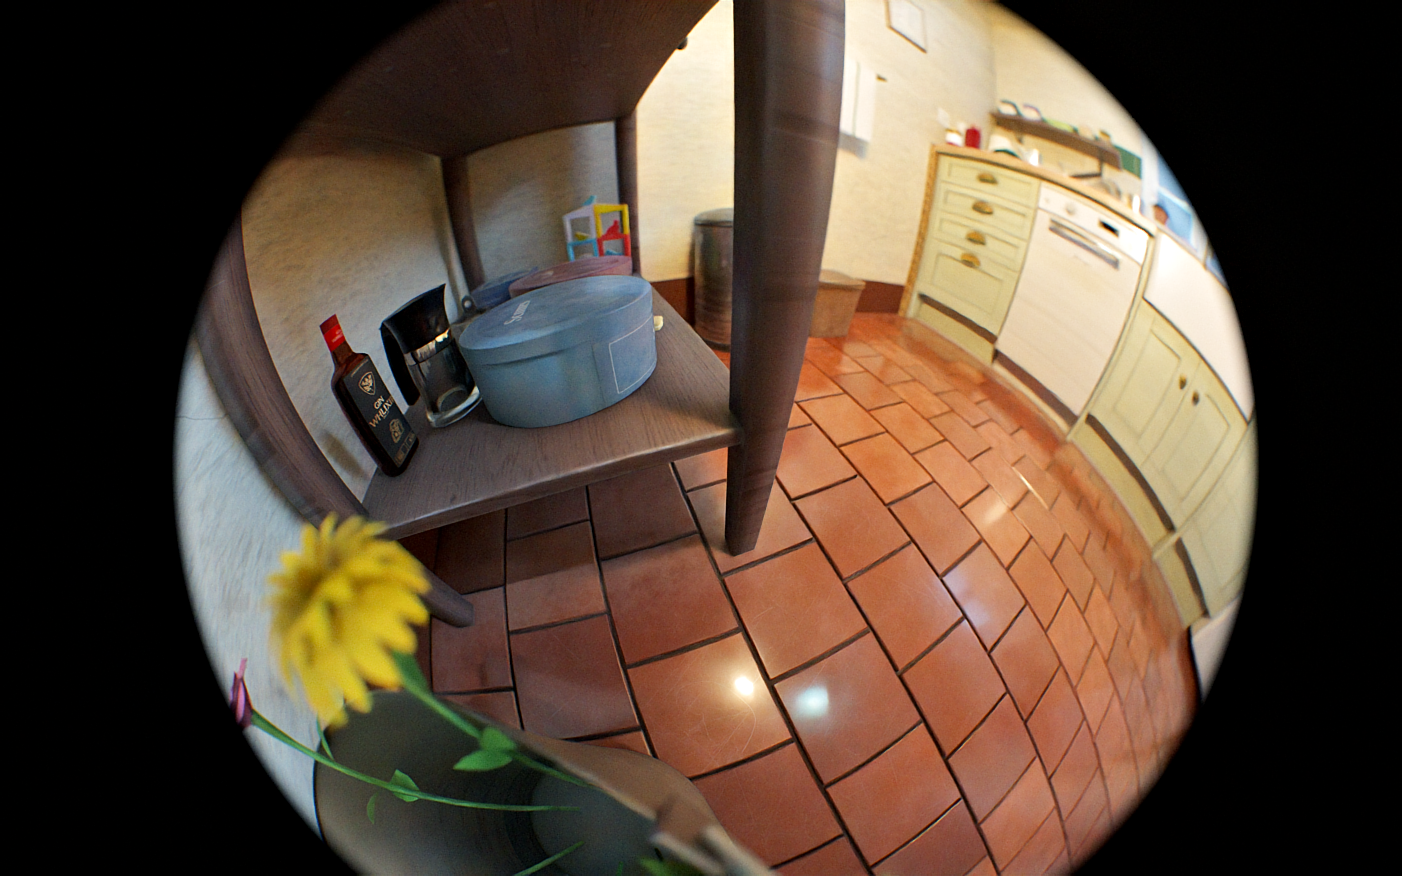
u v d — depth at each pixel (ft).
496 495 0.671
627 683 0.985
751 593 1.243
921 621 1.102
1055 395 2.152
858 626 1.120
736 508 1.112
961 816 0.402
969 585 1.189
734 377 0.799
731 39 0.921
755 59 0.211
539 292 1.002
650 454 0.786
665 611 1.180
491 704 0.803
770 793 0.672
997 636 0.972
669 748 0.800
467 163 1.074
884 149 2.102
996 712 0.711
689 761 0.767
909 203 2.740
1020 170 1.194
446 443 0.801
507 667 0.933
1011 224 1.817
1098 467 1.798
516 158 1.365
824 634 1.108
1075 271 1.304
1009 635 0.958
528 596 1.170
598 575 1.278
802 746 0.804
